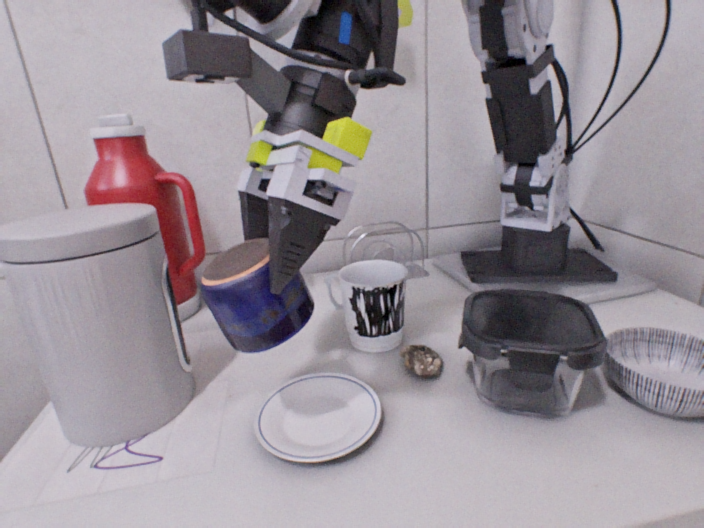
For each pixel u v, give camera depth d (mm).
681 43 538
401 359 461
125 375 349
